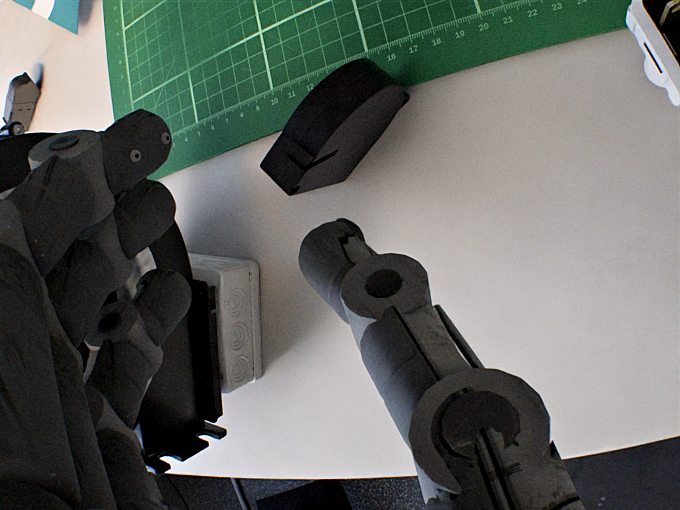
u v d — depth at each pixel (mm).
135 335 109
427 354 85
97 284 95
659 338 157
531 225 177
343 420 230
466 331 195
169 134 103
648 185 154
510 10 166
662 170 150
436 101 189
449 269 196
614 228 162
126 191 116
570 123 165
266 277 241
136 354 107
